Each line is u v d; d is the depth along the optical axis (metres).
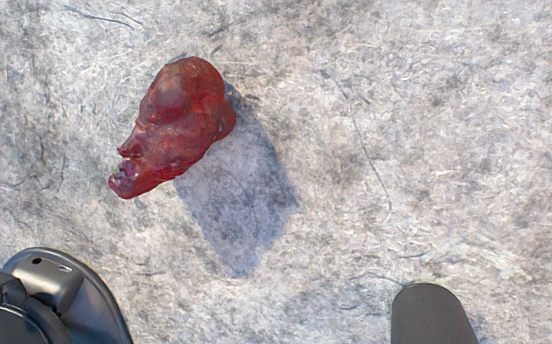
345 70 0.165
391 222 0.179
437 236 0.175
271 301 0.210
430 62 0.155
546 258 0.165
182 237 0.214
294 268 0.200
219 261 0.212
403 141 0.167
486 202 0.165
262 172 0.190
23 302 0.212
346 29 0.160
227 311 0.221
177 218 0.212
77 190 0.227
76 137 0.215
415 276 0.184
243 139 0.187
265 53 0.172
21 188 0.240
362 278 0.191
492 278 0.174
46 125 0.219
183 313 0.230
